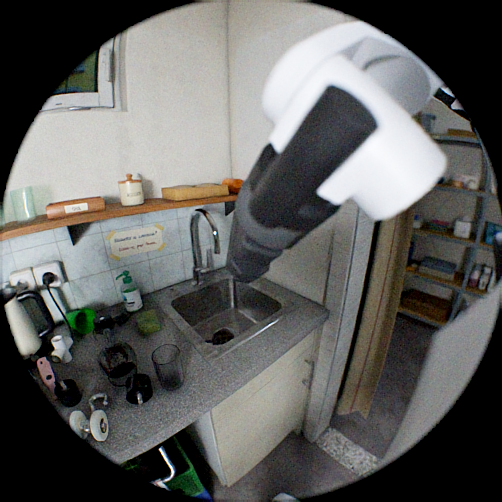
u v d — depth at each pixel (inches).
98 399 18.46
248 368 22.79
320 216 7.13
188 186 31.77
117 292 33.46
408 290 91.32
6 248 21.98
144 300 35.05
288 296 35.88
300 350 32.85
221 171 41.01
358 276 31.37
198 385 20.78
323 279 32.41
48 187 24.42
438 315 72.58
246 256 10.27
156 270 37.04
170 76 30.47
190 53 31.19
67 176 25.61
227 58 35.43
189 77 32.35
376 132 3.62
